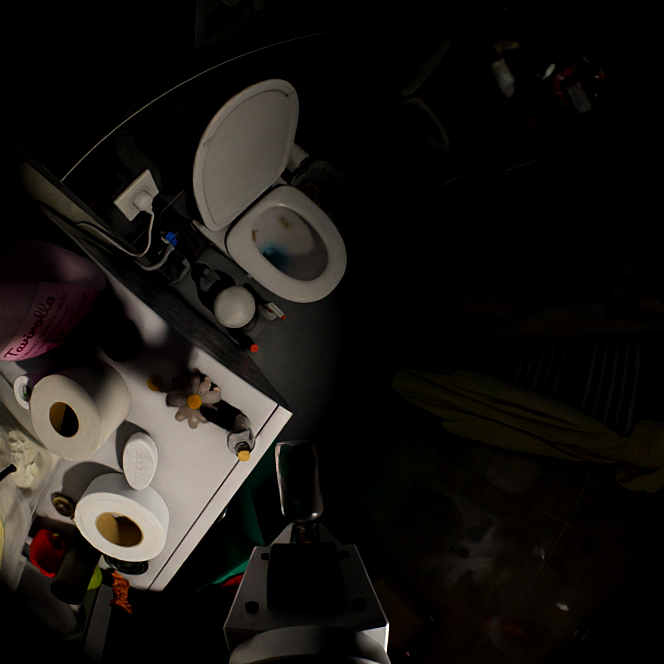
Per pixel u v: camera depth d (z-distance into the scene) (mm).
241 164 475
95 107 113
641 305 389
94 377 203
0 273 73
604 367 475
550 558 354
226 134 345
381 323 1491
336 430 1433
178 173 376
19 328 109
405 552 704
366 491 1046
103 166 193
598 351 565
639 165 408
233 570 425
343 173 952
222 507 344
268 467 1254
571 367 638
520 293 971
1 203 113
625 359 417
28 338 125
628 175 497
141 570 254
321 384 1356
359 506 1011
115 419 222
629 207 484
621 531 239
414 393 1034
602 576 206
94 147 156
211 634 1144
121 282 259
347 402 1444
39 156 95
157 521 250
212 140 318
